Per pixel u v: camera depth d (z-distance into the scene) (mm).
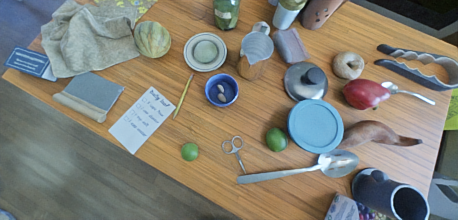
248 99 444
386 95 376
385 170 409
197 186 397
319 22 457
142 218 1068
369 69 466
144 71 459
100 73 456
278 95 447
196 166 407
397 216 311
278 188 397
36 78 452
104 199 1090
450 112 823
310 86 424
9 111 1209
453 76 454
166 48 428
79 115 431
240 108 439
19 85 447
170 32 486
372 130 381
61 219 1062
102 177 1118
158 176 1123
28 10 1394
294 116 369
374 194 349
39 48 471
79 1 506
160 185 1111
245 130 427
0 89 1244
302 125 367
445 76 464
